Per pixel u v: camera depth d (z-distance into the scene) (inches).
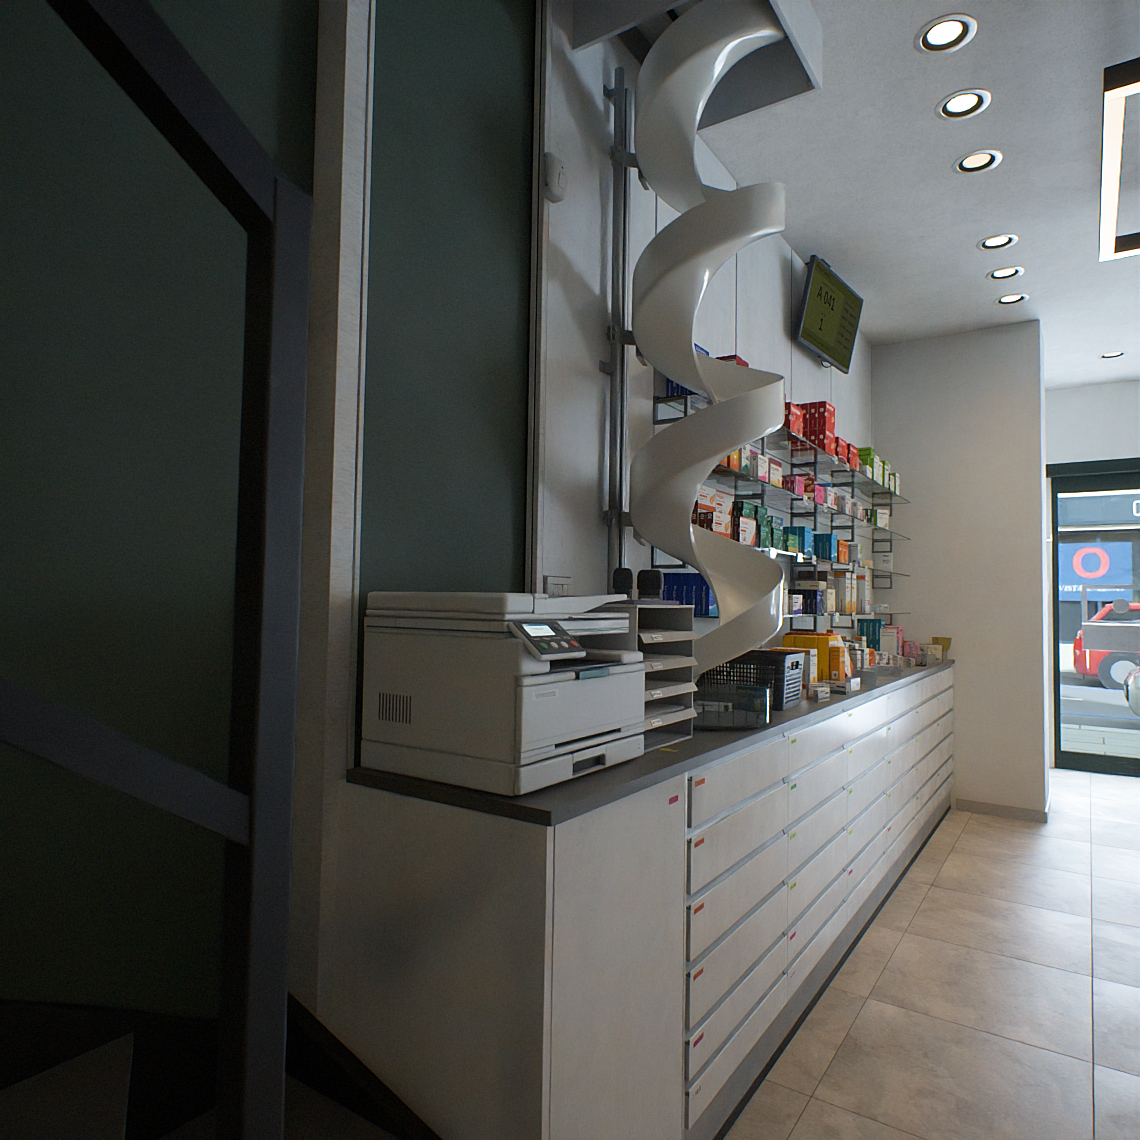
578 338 84.72
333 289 59.10
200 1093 50.93
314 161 61.17
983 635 185.31
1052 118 106.97
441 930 51.71
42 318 44.99
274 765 23.04
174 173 51.63
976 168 119.72
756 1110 74.78
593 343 87.29
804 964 88.88
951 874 141.57
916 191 126.35
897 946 111.27
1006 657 182.39
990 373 187.06
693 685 72.89
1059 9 87.49
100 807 47.31
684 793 63.17
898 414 198.52
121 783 19.51
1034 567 180.03
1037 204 129.82
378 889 55.26
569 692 53.76
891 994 97.49
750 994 74.80
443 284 68.66
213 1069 51.70
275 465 23.18
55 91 45.69
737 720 80.66
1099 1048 86.25
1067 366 216.38
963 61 96.07
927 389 194.89
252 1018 22.34
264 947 22.69
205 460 53.21
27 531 44.22
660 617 75.68
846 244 145.31
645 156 88.41
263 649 22.77
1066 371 220.95
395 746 55.53
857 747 110.25
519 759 49.19
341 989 56.96
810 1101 76.25
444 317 68.72
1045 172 120.25
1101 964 106.65
